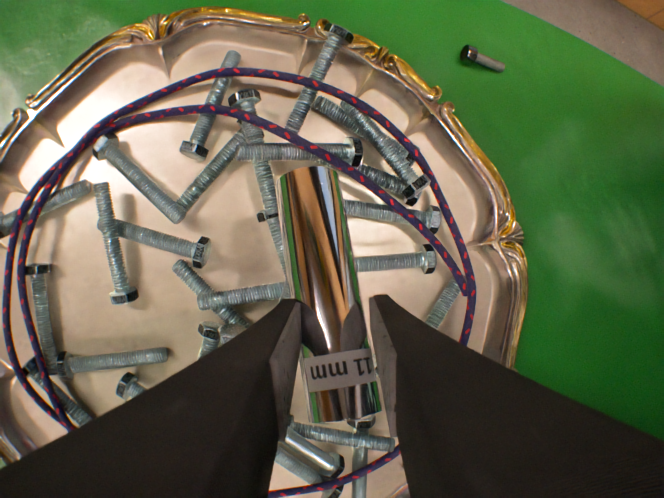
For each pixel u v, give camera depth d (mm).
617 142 225
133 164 173
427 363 53
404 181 182
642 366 230
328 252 101
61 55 177
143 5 183
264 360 59
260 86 192
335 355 93
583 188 221
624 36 1293
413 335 66
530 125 215
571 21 1251
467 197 208
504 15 213
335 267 100
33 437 174
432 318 196
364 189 200
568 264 219
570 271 219
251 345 65
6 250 172
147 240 177
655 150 231
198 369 55
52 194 169
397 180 191
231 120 190
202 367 55
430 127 200
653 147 231
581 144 221
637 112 229
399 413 57
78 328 179
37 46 175
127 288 175
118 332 182
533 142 215
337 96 178
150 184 172
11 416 171
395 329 71
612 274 225
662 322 233
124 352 177
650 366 232
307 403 95
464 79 209
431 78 206
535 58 216
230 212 190
